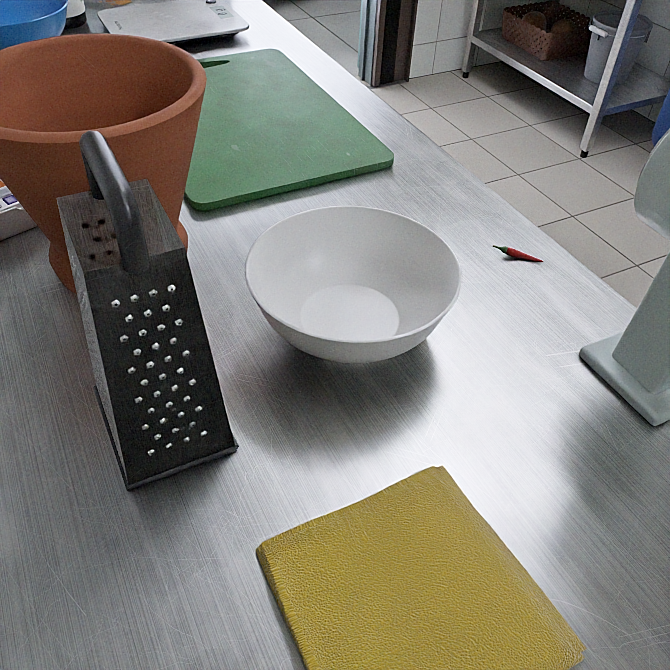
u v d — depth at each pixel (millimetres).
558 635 392
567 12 2886
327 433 508
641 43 2473
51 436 497
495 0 2991
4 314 592
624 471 491
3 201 667
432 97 2912
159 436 447
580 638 402
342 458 492
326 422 516
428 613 400
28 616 401
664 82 2618
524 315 614
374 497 458
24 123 580
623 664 392
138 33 1040
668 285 498
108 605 407
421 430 513
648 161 452
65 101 603
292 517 455
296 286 598
